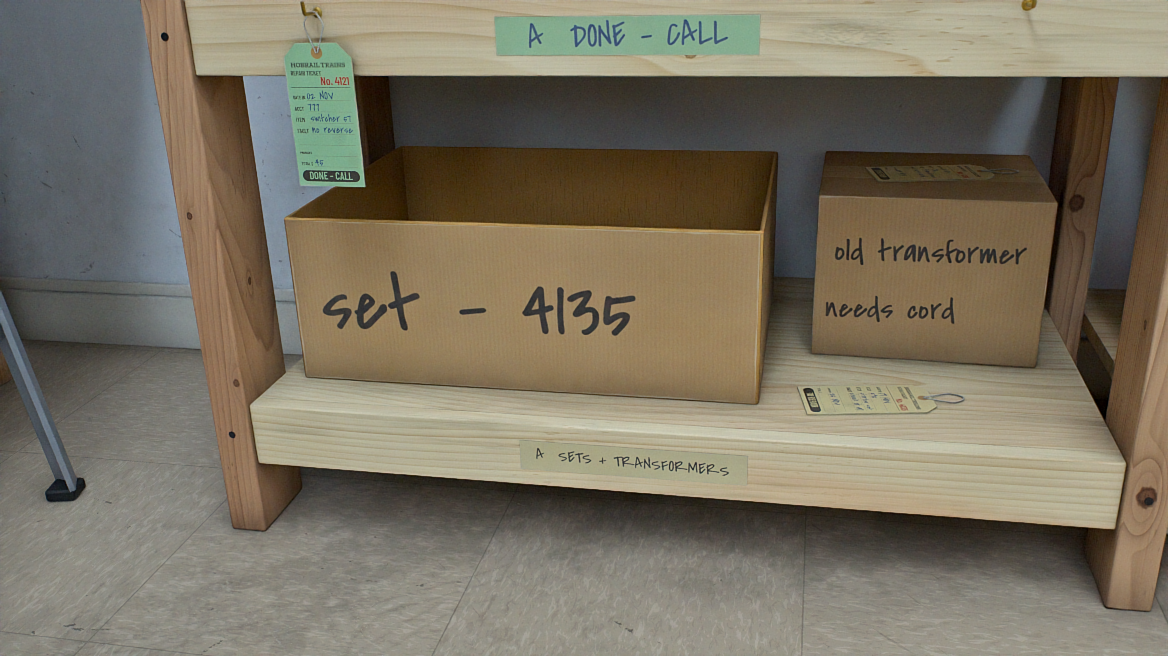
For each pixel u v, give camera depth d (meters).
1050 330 1.172
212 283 1.008
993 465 0.926
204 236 0.991
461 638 0.938
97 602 1.003
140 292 1.556
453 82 1.356
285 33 0.910
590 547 1.062
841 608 0.960
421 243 1.032
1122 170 1.236
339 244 1.050
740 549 1.051
